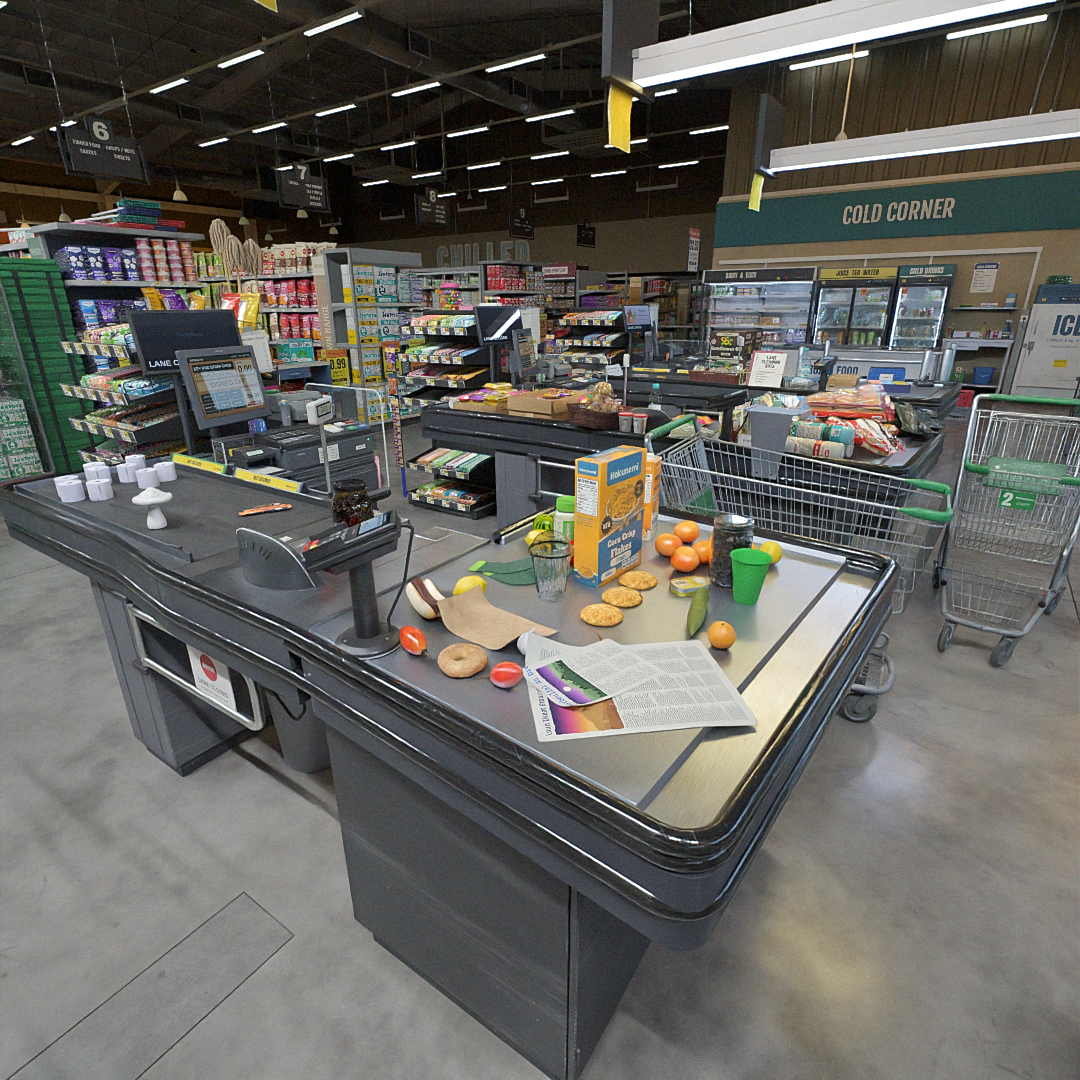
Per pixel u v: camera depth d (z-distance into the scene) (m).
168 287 5.629
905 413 2.909
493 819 0.932
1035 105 8.816
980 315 9.819
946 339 9.638
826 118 10.223
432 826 1.158
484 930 1.162
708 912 0.743
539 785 0.828
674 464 2.205
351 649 1.132
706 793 0.835
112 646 1.994
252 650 1.288
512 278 9.151
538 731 0.937
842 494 2.428
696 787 0.845
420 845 1.202
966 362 10.096
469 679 1.069
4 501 2.084
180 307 2.877
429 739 0.972
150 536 1.715
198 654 1.584
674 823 0.787
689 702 1.002
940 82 9.311
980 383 9.649
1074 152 8.750
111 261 4.978
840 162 4.341
